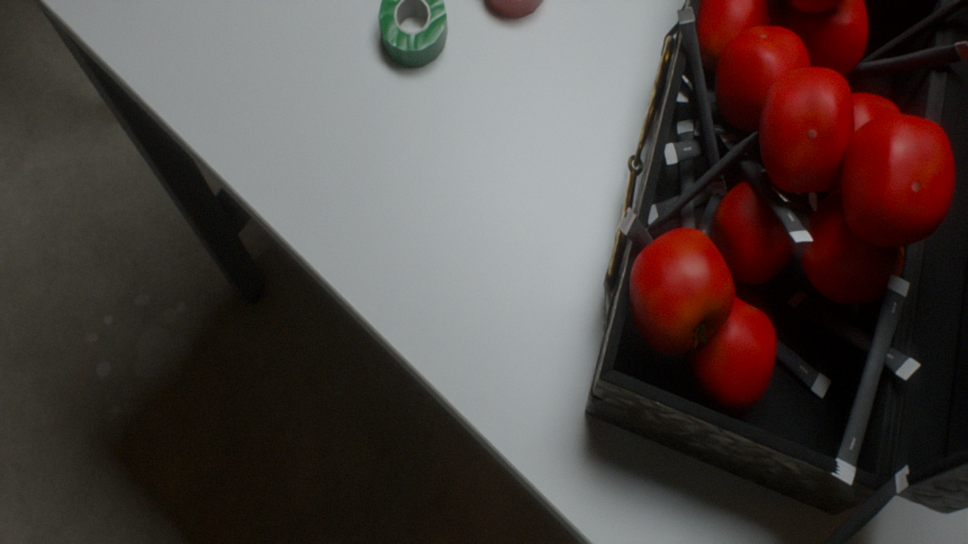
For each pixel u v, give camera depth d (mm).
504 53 657
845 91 493
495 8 665
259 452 1301
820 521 555
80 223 1410
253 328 1359
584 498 558
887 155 458
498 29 663
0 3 1534
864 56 648
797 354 578
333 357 1346
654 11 669
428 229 613
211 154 630
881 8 613
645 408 516
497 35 661
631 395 505
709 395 528
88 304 1369
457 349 587
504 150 632
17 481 1286
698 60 563
